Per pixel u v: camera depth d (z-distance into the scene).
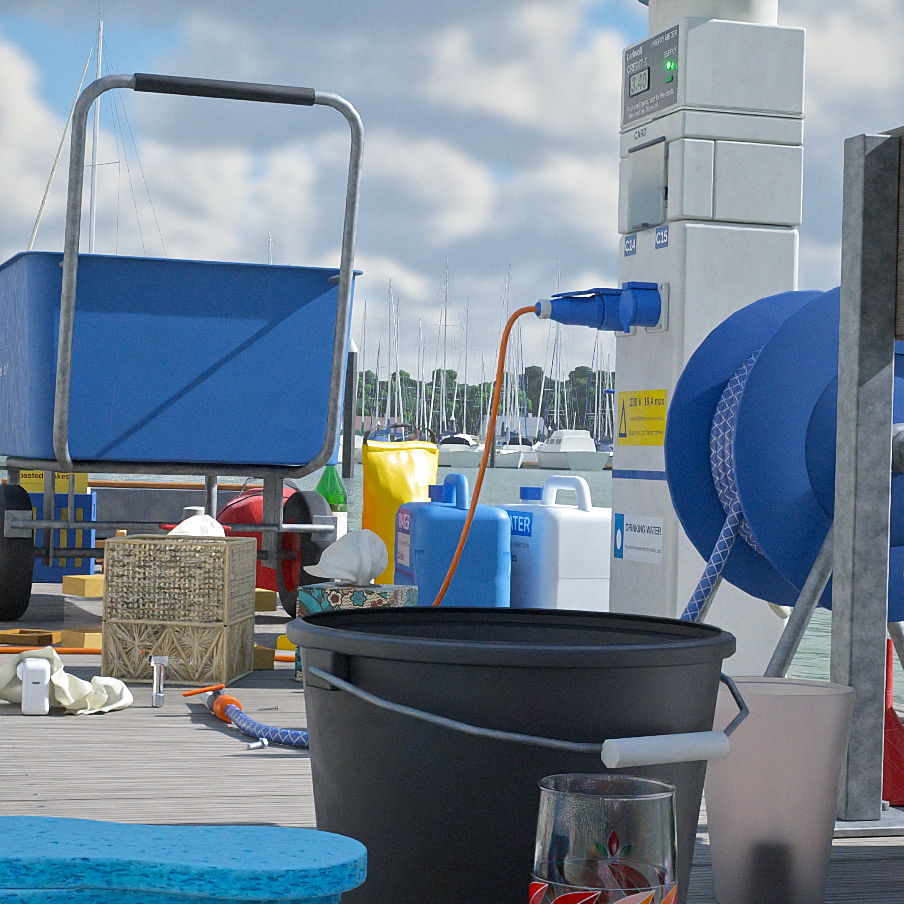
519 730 1.076
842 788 1.883
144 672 2.905
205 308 3.717
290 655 3.366
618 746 1.057
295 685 2.934
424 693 1.085
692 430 2.546
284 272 3.761
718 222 3.015
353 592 2.958
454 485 3.615
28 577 3.780
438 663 1.073
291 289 3.767
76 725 2.450
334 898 0.963
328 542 3.962
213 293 3.720
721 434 2.509
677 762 1.123
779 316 2.579
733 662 3.018
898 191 1.891
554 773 1.081
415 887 1.100
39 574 4.938
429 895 1.096
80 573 4.952
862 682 1.882
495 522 3.553
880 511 1.886
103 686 2.595
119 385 3.673
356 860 0.940
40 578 4.938
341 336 3.704
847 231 1.905
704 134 3.002
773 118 3.034
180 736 2.380
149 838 0.969
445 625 1.313
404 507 3.715
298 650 2.980
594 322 3.144
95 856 0.925
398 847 1.102
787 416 2.354
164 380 3.700
